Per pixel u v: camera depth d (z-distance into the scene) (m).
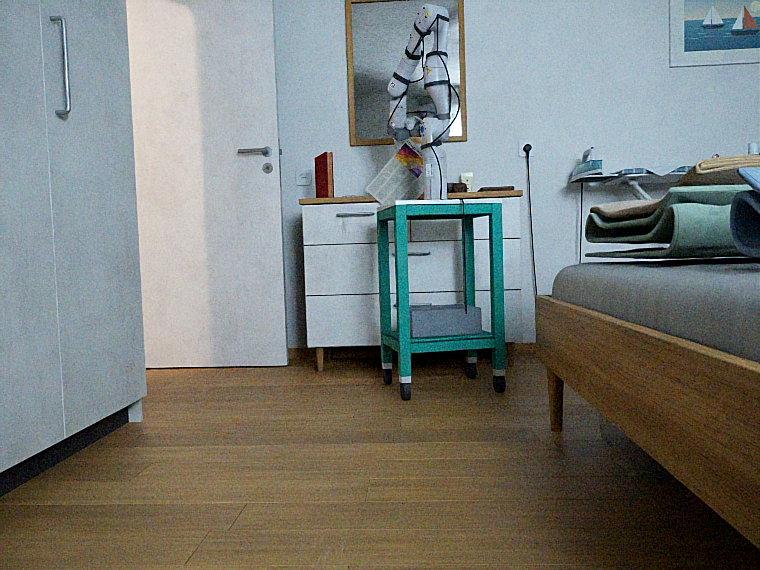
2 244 1.404
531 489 1.404
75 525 1.291
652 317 1.040
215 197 3.076
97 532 1.254
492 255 2.336
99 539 1.222
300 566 1.088
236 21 3.020
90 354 1.767
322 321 2.874
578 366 1.384
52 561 1.137
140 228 3.120
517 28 3.175
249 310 3.091
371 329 2.862
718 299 0.829
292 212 3.292
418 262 2.834
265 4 3.003
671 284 0.998
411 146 2.797
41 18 1.579
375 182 2.821
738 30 3.105
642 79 3.152
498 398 2.283
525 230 3.226
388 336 2.509
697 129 3.149
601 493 1.368
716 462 0.749
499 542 1.153
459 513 1.287
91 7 1.830
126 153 2.026
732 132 3.140
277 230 3.056
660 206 1.185
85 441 1.839
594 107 3.173
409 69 2.524
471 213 2.307
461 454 1.664
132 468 1.638
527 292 3.242
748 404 0.672
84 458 1.736
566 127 3.186
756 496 0.662
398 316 2.275
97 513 1.349
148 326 3.144
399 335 2.272
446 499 1.363
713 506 0.760
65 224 1.660
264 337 3.091
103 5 1.903
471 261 2.633
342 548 1.150
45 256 1.566
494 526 1.221
